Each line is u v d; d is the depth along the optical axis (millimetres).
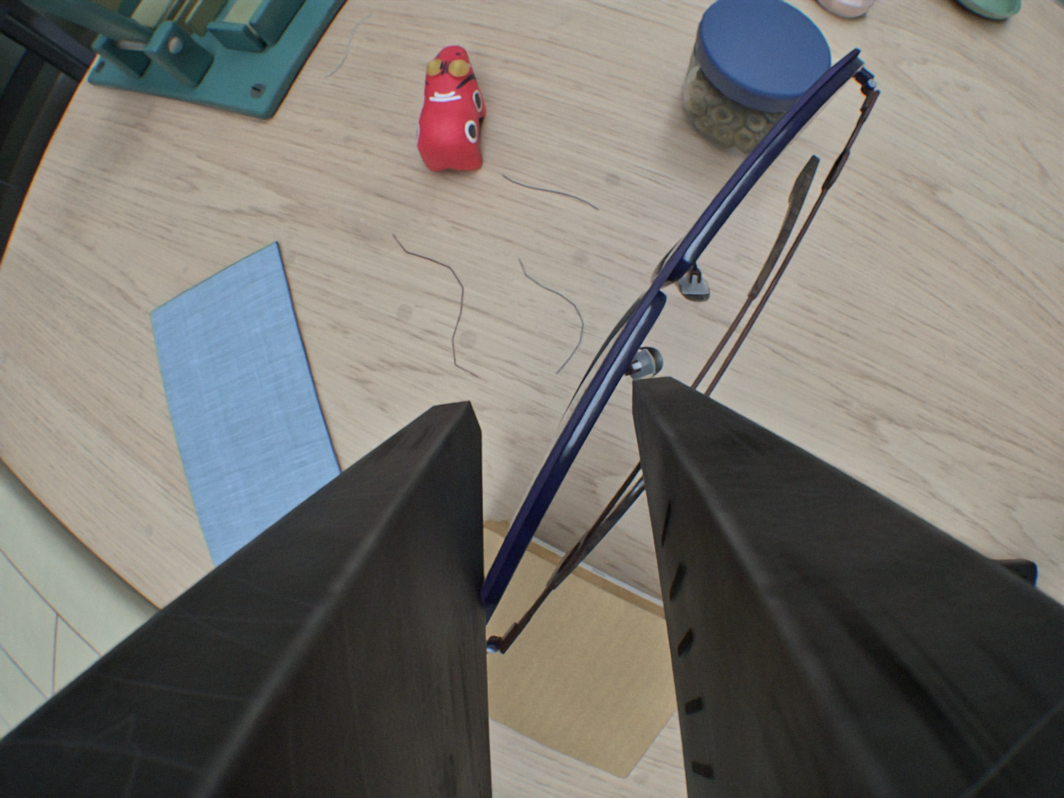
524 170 295
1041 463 253
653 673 227
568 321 288
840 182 276
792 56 214
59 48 950
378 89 308
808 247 277
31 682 300
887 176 273
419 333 296
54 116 1351
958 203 267
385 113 306
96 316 324
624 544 280
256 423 301
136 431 314
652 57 291
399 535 51
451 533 71
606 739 228
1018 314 260
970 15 268
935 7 272
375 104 307
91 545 316
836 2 266
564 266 290
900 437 266
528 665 233
